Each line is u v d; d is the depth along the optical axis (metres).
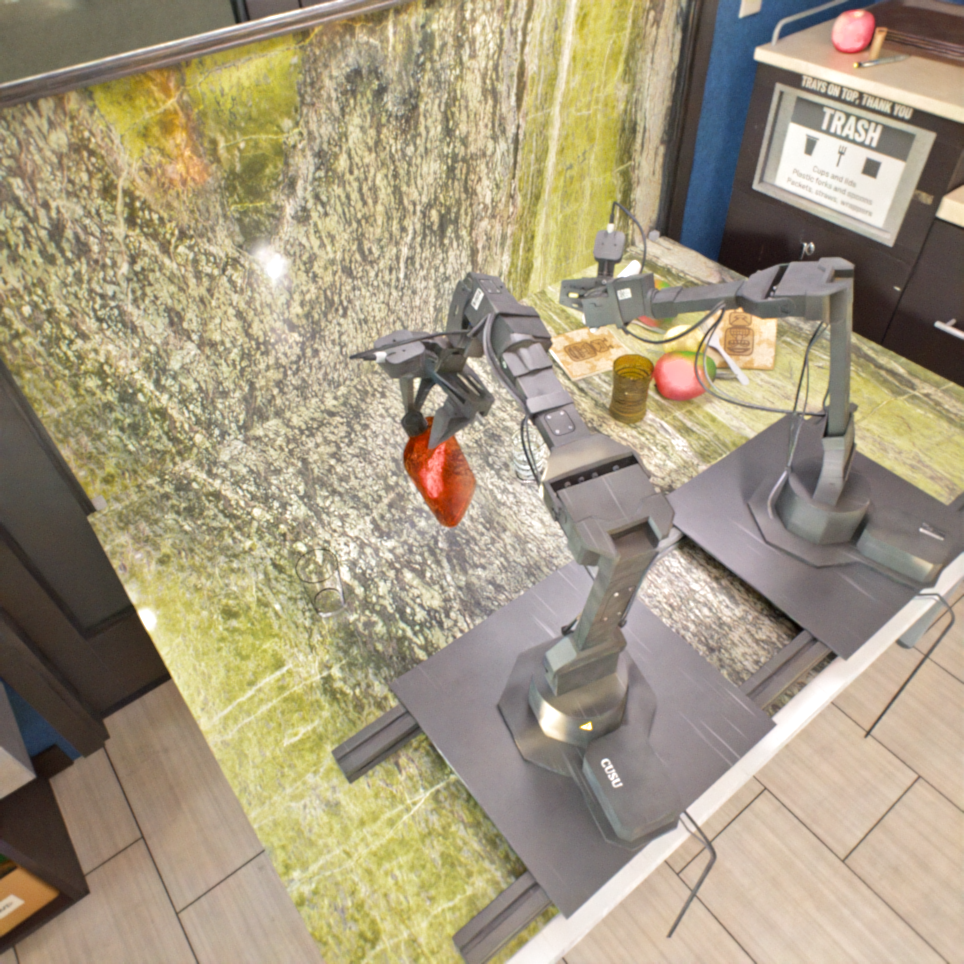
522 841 0.926
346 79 1.240
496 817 0.947
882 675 1.872
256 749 1.069
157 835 1.682
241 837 1.672
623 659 1.080
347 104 1.265
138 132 1.095
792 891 1.553
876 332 1.865
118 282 1.200
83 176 1.084
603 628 0.849
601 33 1.506
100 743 1.814
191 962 1.511
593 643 0.884
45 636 1.642
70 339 1.204
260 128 1.199
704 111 1.883
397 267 1.526
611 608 0.798
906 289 1.752
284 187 1.280
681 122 1.854
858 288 1.848
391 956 0.889
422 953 0.889
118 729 1.859
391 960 0.886
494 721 1.034
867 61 1.635
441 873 0.948
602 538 0.681
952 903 1.526
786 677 1.067
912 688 1.845
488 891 0.932
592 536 0.682
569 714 0.950
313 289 1.432
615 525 0.689
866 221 1.773
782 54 1.716
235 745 1.075
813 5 1.911
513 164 1.559
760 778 1.712
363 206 1.396
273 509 1.381
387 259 1.499
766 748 1.043
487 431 1.500
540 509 1.354
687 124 1.853
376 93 1.286
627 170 1.781
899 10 1.820
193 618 1.225
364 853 0.968
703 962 1.474
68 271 1.144
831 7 1.959
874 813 1.650
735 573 1.189
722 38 1.776
